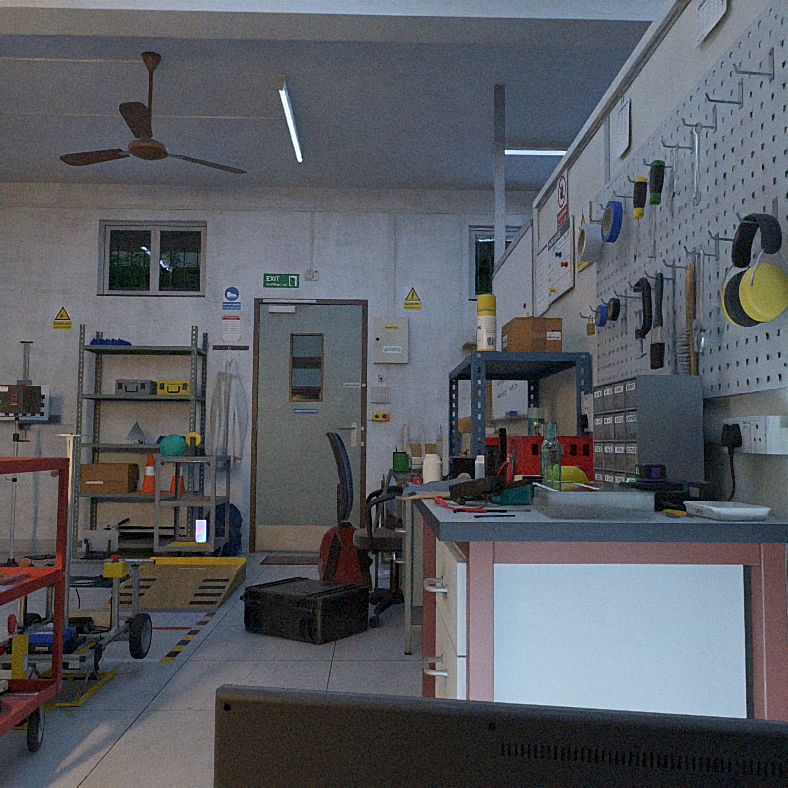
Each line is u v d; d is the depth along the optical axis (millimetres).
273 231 6522
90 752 2248
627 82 2194
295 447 6408
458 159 5882
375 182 6417
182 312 6457
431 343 6494
